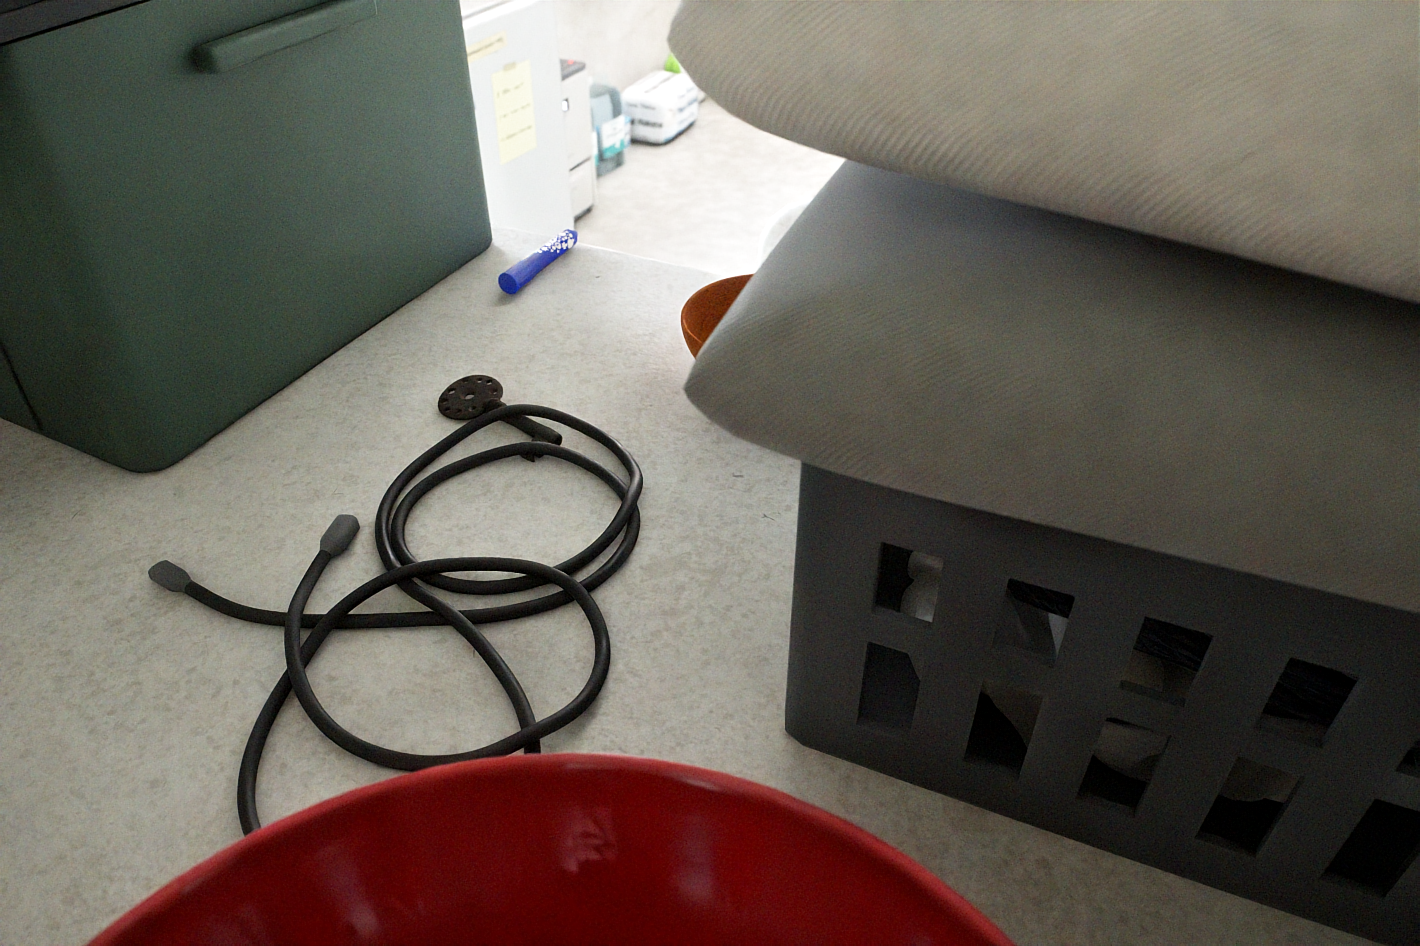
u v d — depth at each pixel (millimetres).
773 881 291
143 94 551
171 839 435
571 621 537
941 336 260
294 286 692
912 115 254
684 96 3897
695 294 706
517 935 314
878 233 287
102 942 244
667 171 3698
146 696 497
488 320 787
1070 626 365
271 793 454
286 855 274
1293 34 204
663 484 627
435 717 488
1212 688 354
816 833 276
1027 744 455
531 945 316
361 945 297
